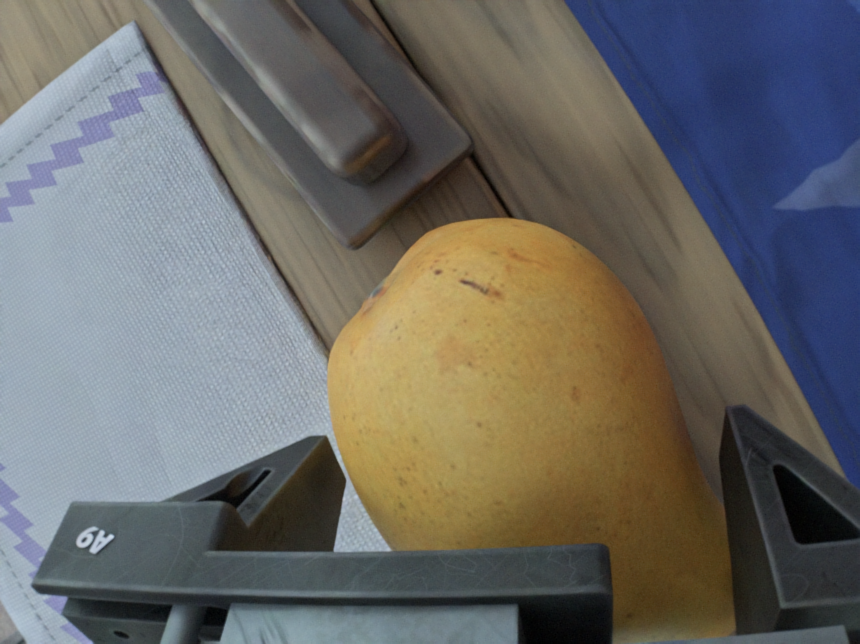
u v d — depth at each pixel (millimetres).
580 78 173
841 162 165
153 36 186
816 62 164
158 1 165
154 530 103
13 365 196
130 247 189
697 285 172
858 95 163
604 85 172
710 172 169
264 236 186
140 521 105
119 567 98
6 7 192
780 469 120
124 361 192
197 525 102
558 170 175
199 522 103
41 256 193
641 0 168
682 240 172
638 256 174
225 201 185
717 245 171
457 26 176
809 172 166
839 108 164
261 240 185
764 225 168
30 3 191
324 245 184
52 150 190
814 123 165
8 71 193
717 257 171
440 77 177
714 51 167
